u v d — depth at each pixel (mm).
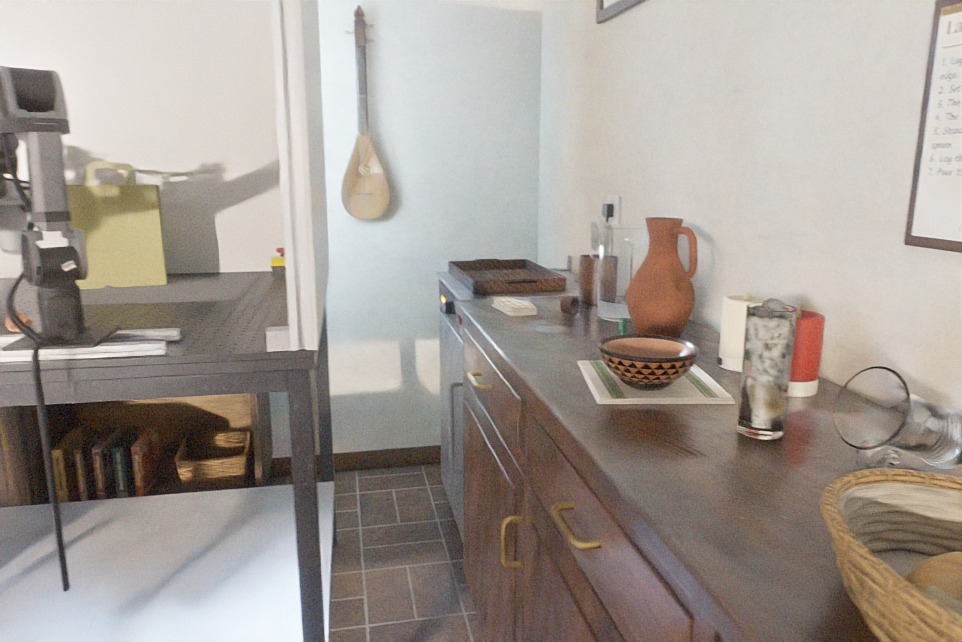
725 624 551
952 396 927
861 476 616
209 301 1648
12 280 1938
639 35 1819
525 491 1227
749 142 1356
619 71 1955
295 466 1268
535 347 1333
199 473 2391
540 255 2797
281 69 1116
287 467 2799
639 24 1816
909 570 588
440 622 1915
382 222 2685
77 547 1851
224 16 1950
